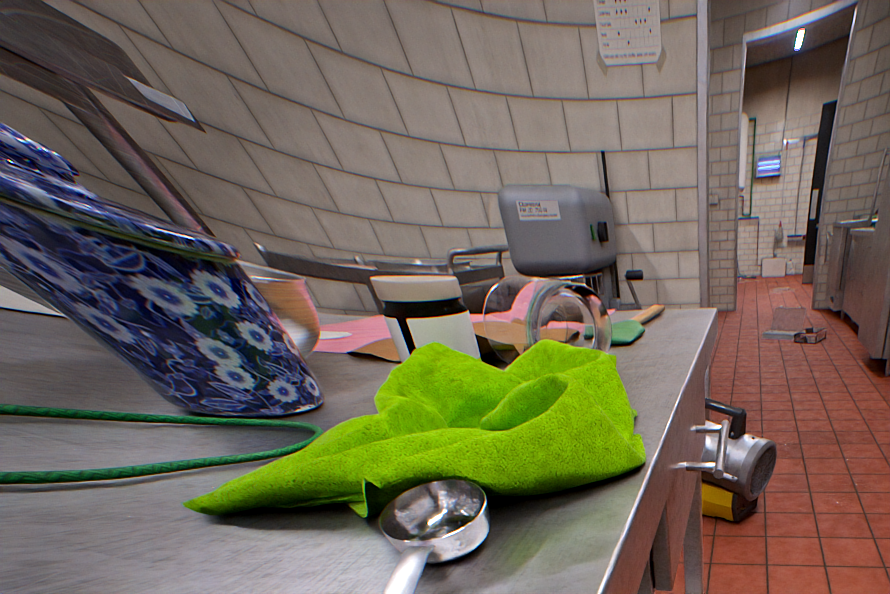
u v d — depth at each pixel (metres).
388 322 0.432
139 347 0.362
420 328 0.426
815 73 9.434
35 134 2.338
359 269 1.845
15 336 0.488
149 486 0.283
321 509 0.262
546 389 0.271
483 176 2.064
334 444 0.268
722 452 0.590
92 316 0.356
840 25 8.851
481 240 2.180
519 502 0.259
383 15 1.945
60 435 0.330
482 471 0.229
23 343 0.476
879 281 3.569
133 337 0.359
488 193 2.089
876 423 2.929
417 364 0.331
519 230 1.721
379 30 1.960
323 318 0.834
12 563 0.220
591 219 1.758
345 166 2.138
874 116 5.663
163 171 2.292
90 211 0.335
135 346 0.362
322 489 0.245
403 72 1.985
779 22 5.466
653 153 1.956
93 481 0.283
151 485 0.284
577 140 1.968
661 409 0.378
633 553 0.242
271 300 0.465
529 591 0.195
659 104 1.895
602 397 0.308
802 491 2.246
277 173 2.201
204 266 0.358
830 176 5.886
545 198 1.668
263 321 0.378
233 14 2.041
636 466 0.280
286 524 0.249
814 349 4.625
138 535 0.240
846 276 5.531
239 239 2.348
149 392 0.420
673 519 0.485
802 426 2.938
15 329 0.505
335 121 2.085
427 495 0.227
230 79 2.112
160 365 0.366
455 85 1.967
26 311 0.560
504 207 1.696
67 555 0.225
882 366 4.021
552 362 0.350
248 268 0.539
